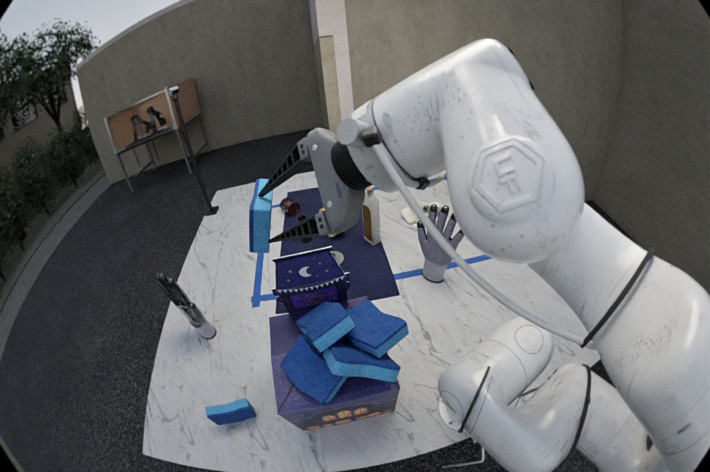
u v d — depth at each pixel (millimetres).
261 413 474
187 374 536
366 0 1027
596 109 1523
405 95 154
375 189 1183
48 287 1667
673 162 966
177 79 3335
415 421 448
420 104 148
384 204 1083
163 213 2674
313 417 386
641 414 51
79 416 709
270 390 521
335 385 341
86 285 1733
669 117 865
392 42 1199
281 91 3933
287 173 285
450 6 1064
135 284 1758
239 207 1164
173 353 582
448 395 256
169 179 3537
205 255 913
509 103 105
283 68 3692
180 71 3264
